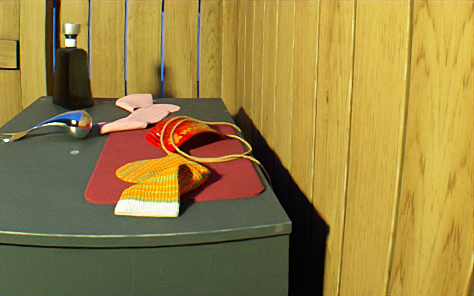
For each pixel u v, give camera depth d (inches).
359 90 15.31
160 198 14.63
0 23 34.92
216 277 13.69
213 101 34.01
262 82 31.32
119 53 42.19
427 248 10.36
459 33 10.01
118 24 42.15
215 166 19.51
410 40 12.40
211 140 23.52
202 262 13.50
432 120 10.85
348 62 16.38
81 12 40.51
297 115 22.51
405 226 11.58
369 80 14.58
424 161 11.03
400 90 12.56
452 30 10.28
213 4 46.32
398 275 11.59
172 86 44.49
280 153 25.74
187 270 13.26
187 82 45.16
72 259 11.57
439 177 10.29
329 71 18.26
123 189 15.55
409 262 11.11
